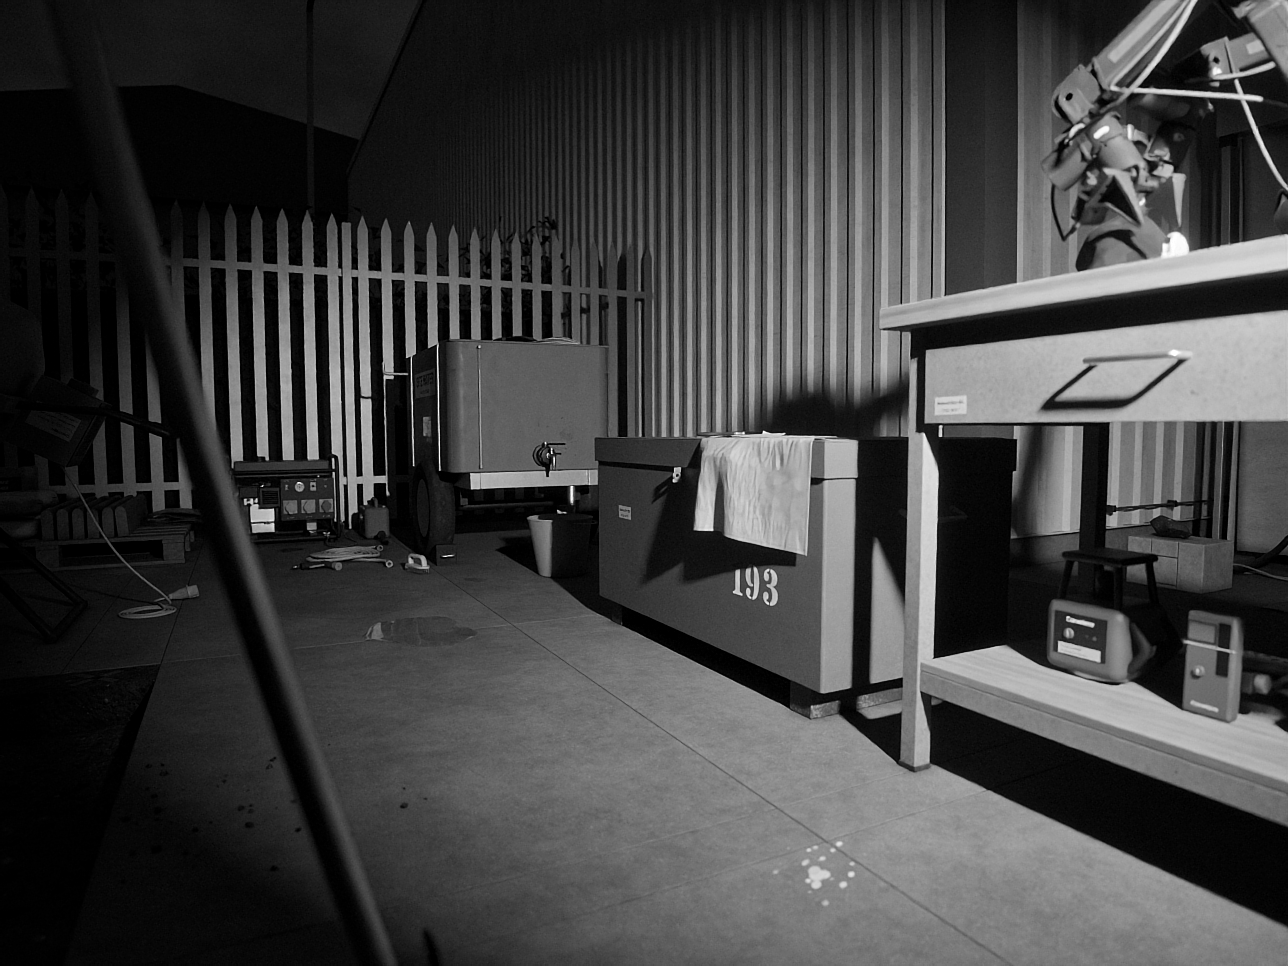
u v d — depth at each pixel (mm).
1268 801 962
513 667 2209
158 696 1940
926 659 1500
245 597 459
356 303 7470
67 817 1557
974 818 1320
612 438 2621
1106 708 1219
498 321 5801
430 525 3926
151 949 969
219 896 1092
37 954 953
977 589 1929
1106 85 1128
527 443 3857
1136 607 1331
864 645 1772
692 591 2208
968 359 1349
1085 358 1118
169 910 1055
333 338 5296
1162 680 1349
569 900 1098
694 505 2181
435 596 3164
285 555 4217
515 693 1989
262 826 1298
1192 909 1039
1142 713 1193
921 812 1346
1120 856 1184
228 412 6963
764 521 1849
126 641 2455
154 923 1024
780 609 1848
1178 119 1213
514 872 1170
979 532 1919
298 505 4642
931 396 1426
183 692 1974
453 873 1166
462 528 5387
